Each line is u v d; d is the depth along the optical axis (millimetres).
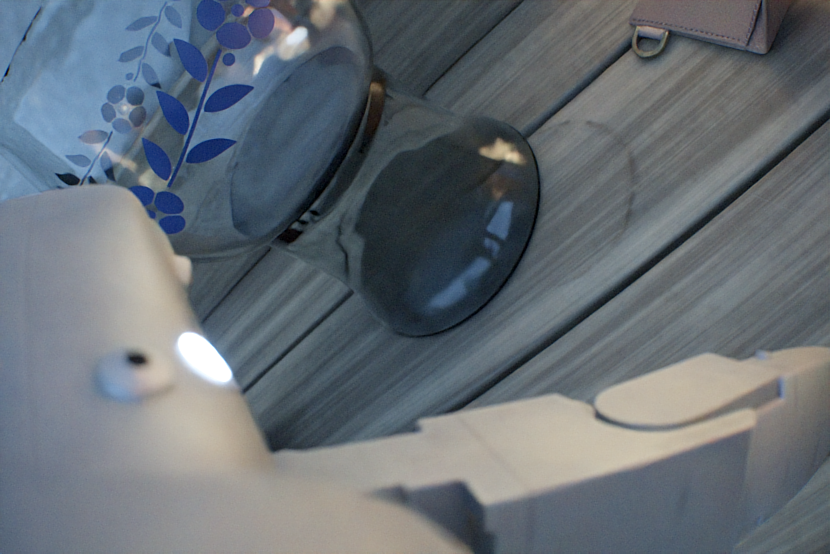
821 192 218
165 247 82
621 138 300
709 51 276
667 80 290
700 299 246
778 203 232
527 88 355
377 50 388
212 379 55
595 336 276
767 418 78
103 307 55
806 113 231
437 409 325
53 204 75
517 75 365
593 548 63
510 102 361
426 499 63
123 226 70
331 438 374
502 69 376
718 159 258
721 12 268
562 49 346
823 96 227
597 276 286
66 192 85
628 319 267
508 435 72
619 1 326
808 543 182
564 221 309
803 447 85
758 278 230
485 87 381
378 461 69
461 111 389
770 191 236
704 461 65
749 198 242
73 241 62
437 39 391
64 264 58
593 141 311
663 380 83
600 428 72
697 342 241
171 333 56
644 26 303
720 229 248
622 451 65
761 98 250
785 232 226
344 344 393
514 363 305
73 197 80
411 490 62
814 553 179
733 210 246
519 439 71
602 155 305
